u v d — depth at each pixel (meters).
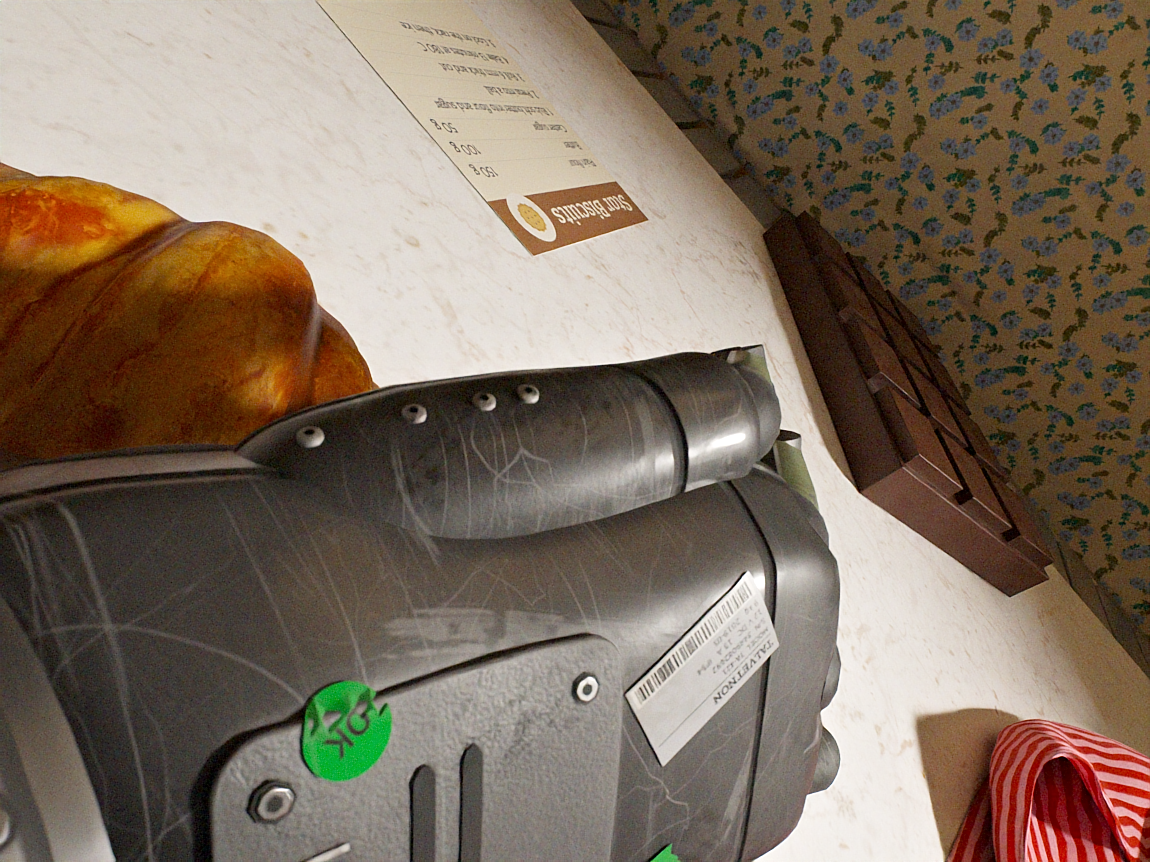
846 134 0.669
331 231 0.230
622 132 0.504
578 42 0.559
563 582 0.079
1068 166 0.617
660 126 0.583
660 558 0.085
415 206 0.272
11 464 0.132
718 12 0.670
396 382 0.211
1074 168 0.616
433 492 0.075
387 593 0.068
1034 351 0.678
